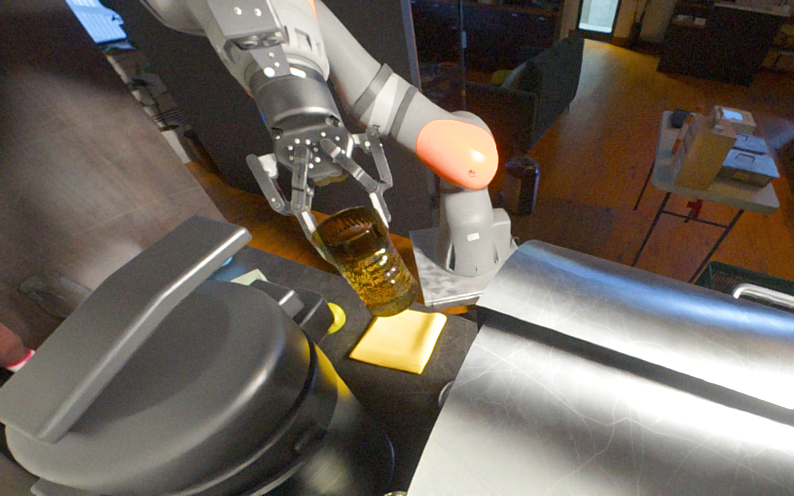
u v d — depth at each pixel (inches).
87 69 21.67
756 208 57.42
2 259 20.96
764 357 6.14
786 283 70.68
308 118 12.20
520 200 95.91
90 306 6.90
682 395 5.77
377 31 53.40
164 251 7.72
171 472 7.01
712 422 5.50
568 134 146.51
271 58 10.70
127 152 25.09
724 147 52.07
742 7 198.09
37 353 6.45
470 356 6.15
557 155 131.36
